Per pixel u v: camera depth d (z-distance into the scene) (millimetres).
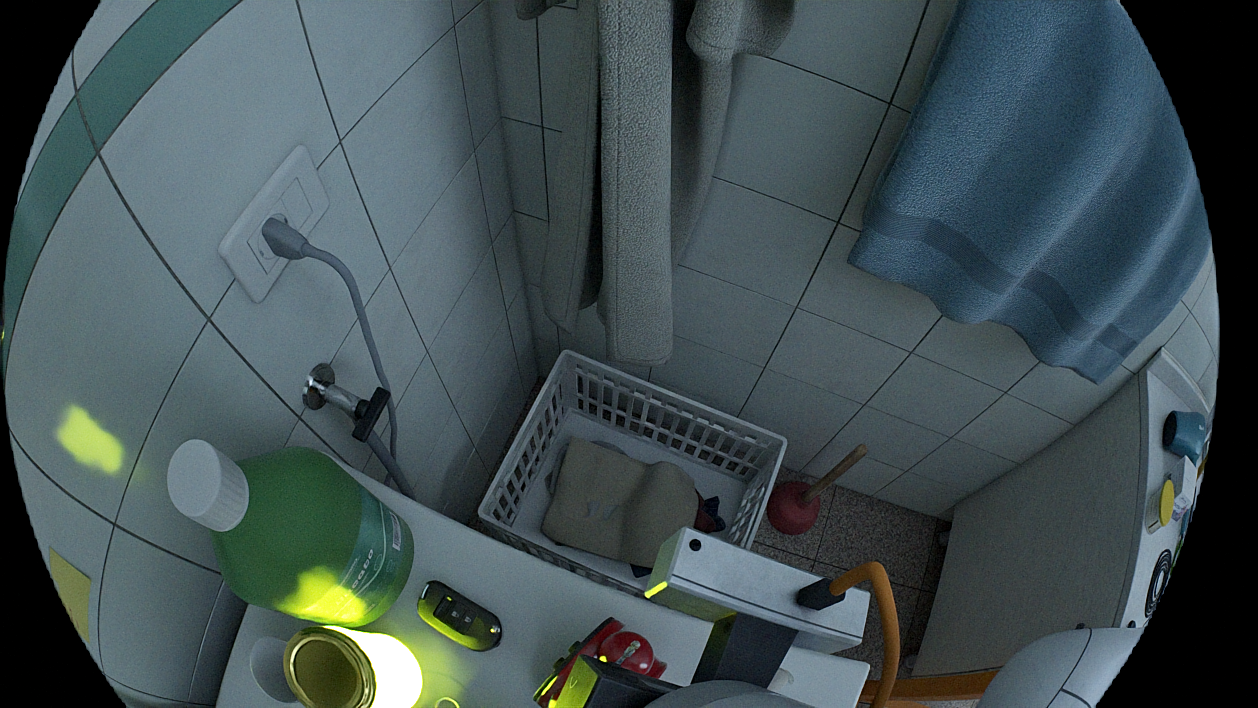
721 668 197
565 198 654
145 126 262
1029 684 105
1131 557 463
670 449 1378
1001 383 818
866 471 1250
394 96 542
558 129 775
